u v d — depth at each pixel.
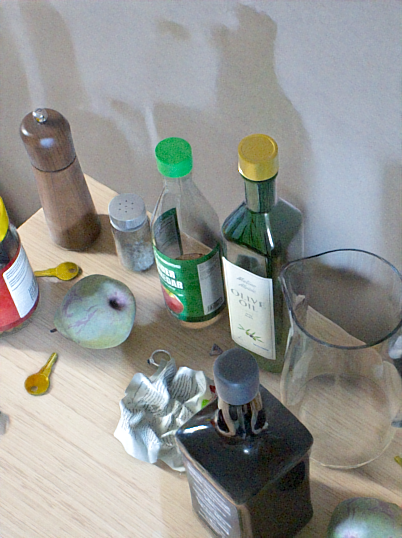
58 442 1.003
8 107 1.342
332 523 0.905
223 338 1.070
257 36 0.939
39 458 0.994
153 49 1.052
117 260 1.123
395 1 0.809
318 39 0.892
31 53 1.207
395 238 1.030
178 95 1.084
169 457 0.992
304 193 1.071
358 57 0.878
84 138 1.277
